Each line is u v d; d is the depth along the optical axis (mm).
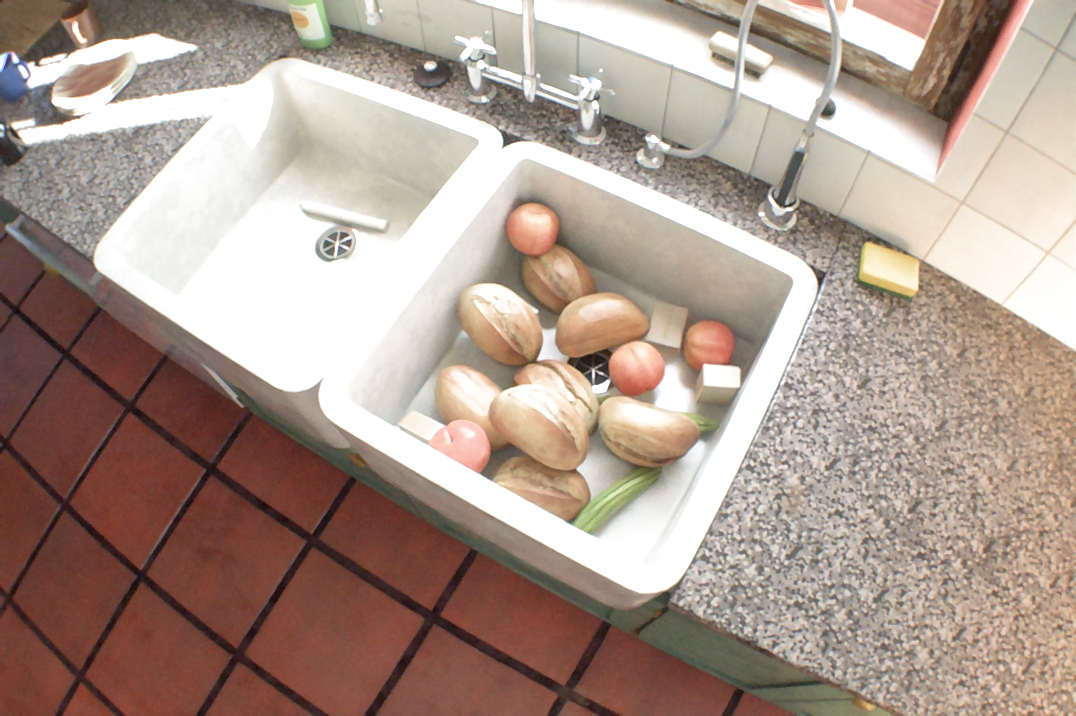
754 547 839
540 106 1144
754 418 904
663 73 992
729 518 856
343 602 1692
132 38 1311
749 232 1029
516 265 1262
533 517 860
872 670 766
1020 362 930
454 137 1142
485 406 1066
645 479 1066
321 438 1141
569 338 1106
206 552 1745
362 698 1591
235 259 1290
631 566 832
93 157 1156
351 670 1620
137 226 1089
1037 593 786
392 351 1014
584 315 1104
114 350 2007
